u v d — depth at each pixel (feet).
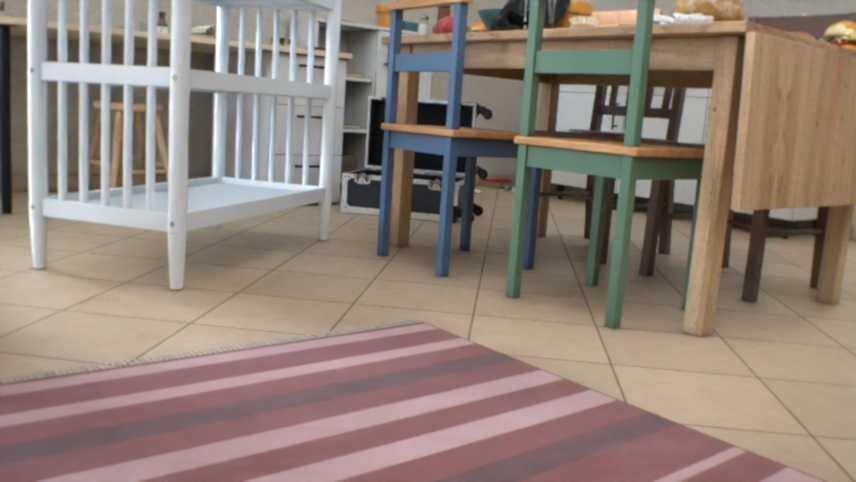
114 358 4.811
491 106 17.927
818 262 8.517
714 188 6.077
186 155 6.416
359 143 15.015
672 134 9.871
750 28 5.663
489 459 3.737
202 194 8.506
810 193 6.455
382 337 5.612
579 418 4.330
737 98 5.980
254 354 5.038
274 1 8.862
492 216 12.829
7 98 9.577
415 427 4.058
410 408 4.313
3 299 5.930
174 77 6.261
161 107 11.197
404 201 9.303
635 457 3.862
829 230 7.759
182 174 6.409
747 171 5.747
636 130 6.059
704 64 6.124
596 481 3.576
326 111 9.168
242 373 4.673
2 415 3.810
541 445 3.937
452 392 4.605
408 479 3.477
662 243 10.204
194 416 3.991
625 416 4.402
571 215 13.704
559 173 16.032
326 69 9.100
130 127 6.522
